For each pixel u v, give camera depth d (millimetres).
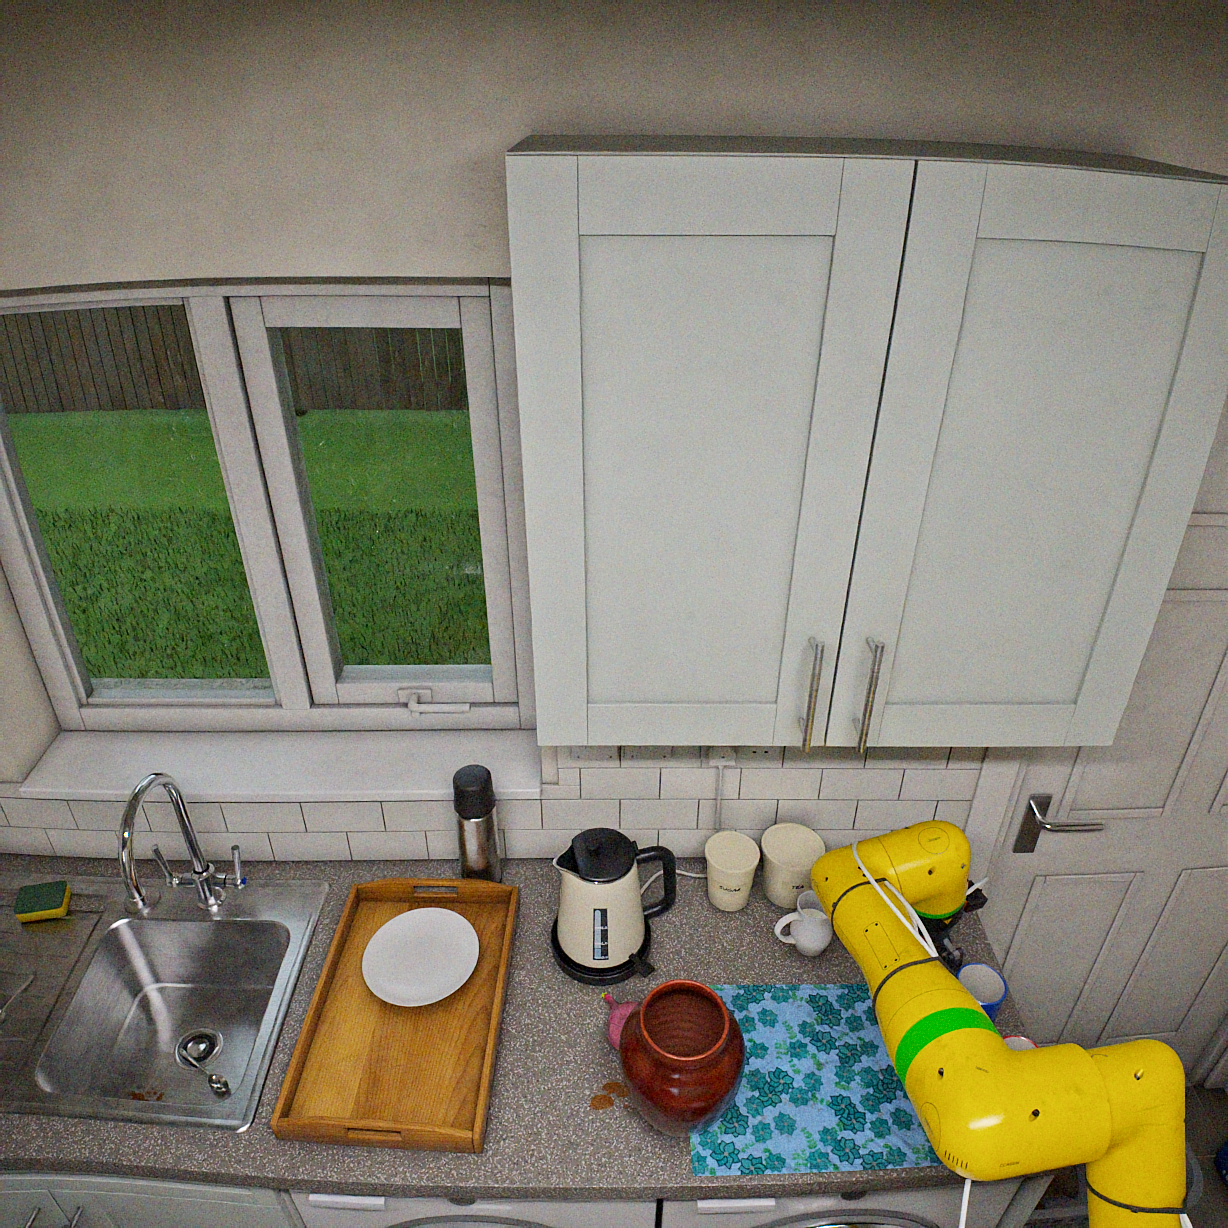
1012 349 952
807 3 1047
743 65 1084
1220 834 1804
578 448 995
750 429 994
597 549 1069
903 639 1139
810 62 1082
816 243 897
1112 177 855
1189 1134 2136
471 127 1117
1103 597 1110
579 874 1444
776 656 1151
